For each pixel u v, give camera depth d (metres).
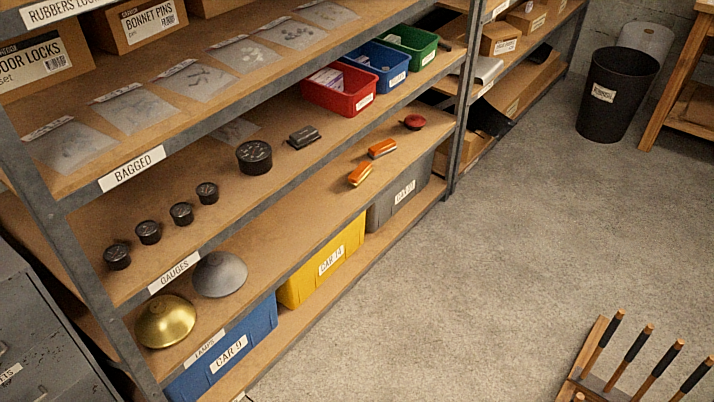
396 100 1.832
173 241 1.317
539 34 2.867
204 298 1.626
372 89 1.749
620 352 2.084
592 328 2.101
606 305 2.253
